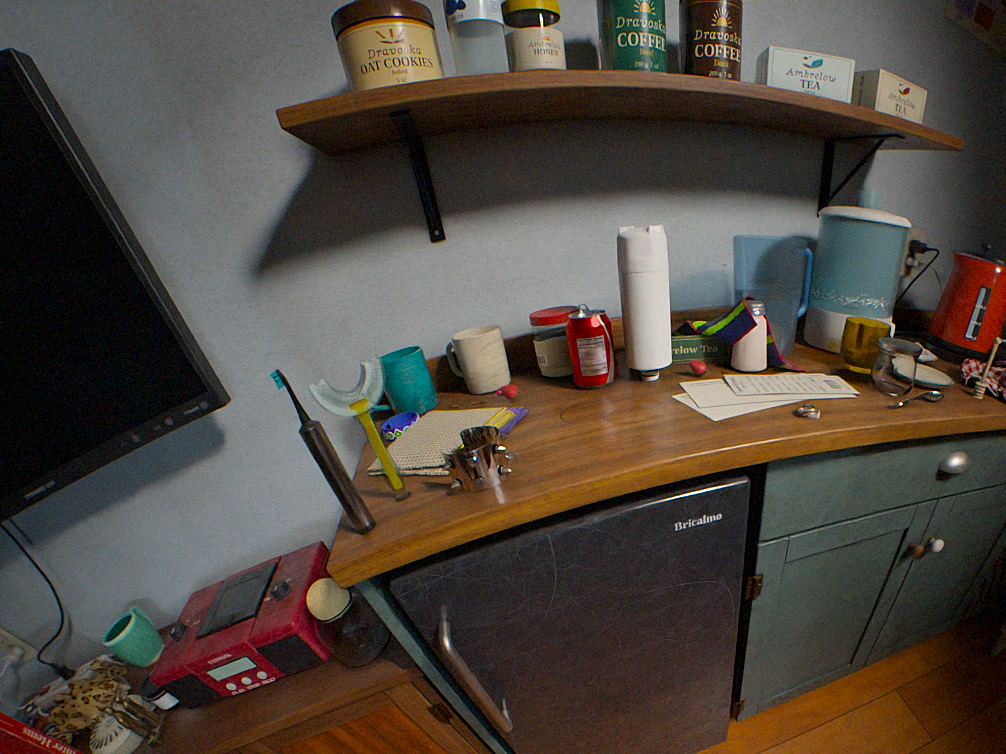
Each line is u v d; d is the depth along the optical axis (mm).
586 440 482
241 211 314
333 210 375
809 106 365
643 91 317
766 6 342
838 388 594
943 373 659
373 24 189
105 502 438
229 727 498
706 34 303
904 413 557
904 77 459
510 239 521
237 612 501
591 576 547
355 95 215
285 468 603
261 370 474
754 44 385
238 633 479
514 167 439
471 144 391
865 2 351
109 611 546
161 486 487
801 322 803
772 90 341
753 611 783
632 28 275
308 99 262
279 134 275
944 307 706
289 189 327
